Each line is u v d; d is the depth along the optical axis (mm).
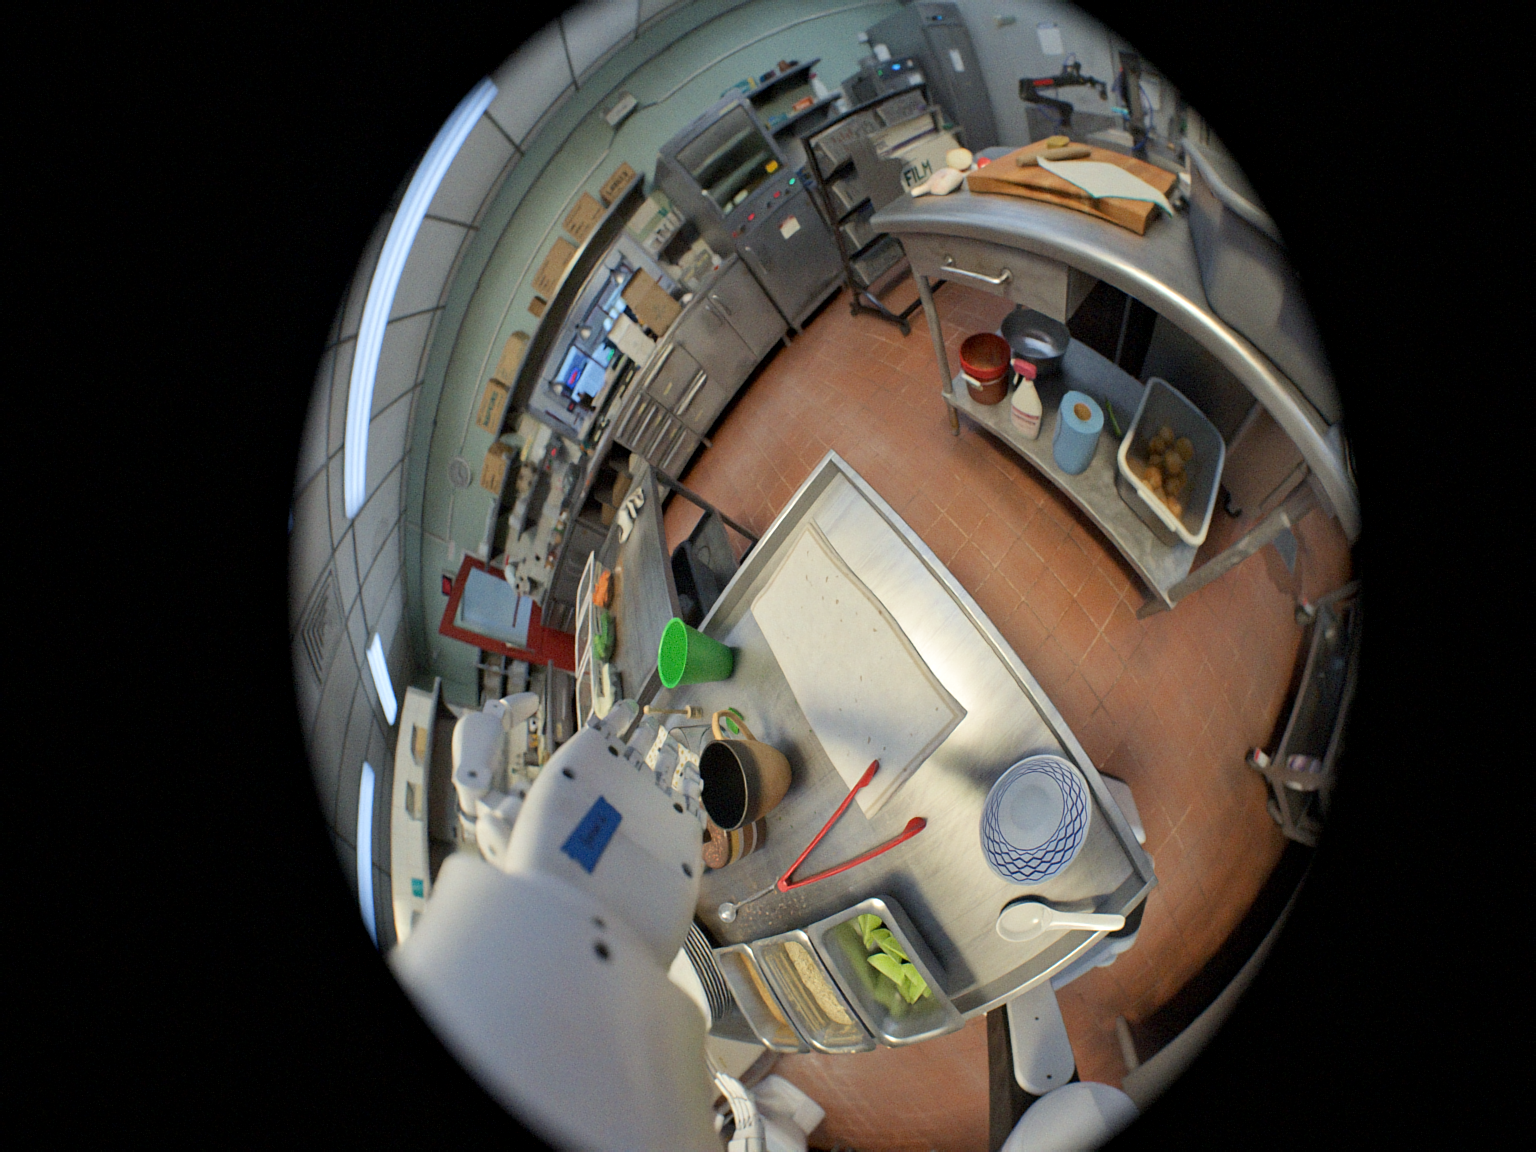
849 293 2021
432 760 501
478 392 1040
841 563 367
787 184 1190
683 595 1026
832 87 870
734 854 281
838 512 401
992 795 195
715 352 1858
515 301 911
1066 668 789
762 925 296
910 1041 117
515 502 1806
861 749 298
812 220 1459
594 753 87
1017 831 194
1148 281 136
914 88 448
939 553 1156
